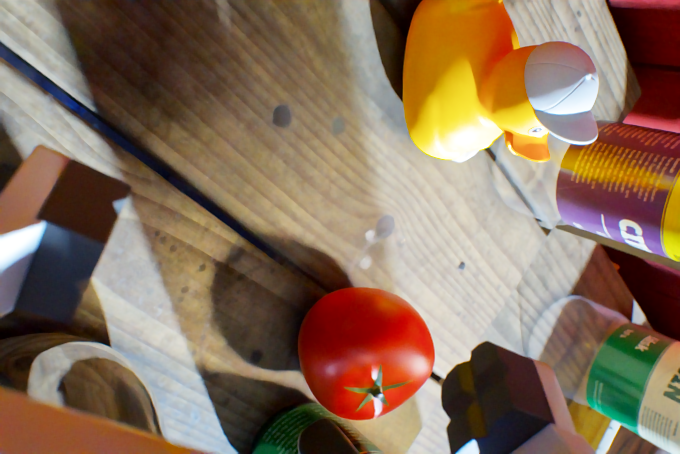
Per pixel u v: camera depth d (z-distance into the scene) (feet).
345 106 0.941
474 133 0.934
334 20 0.884
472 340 1.316
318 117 0.918
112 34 0.718
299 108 0.895
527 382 0.374
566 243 1.902
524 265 1.343
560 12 1.161
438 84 0.895
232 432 1.007
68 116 0.718
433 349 0.950
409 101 0.935
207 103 0.811
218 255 0.891
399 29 0.960
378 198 1.037
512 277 1.331
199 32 0.777
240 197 0.883
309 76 0.888
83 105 0.754
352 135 0.965
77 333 0.803
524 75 0.811
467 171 1.145
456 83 0.890
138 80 0.751
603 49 1.273
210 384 0.952
